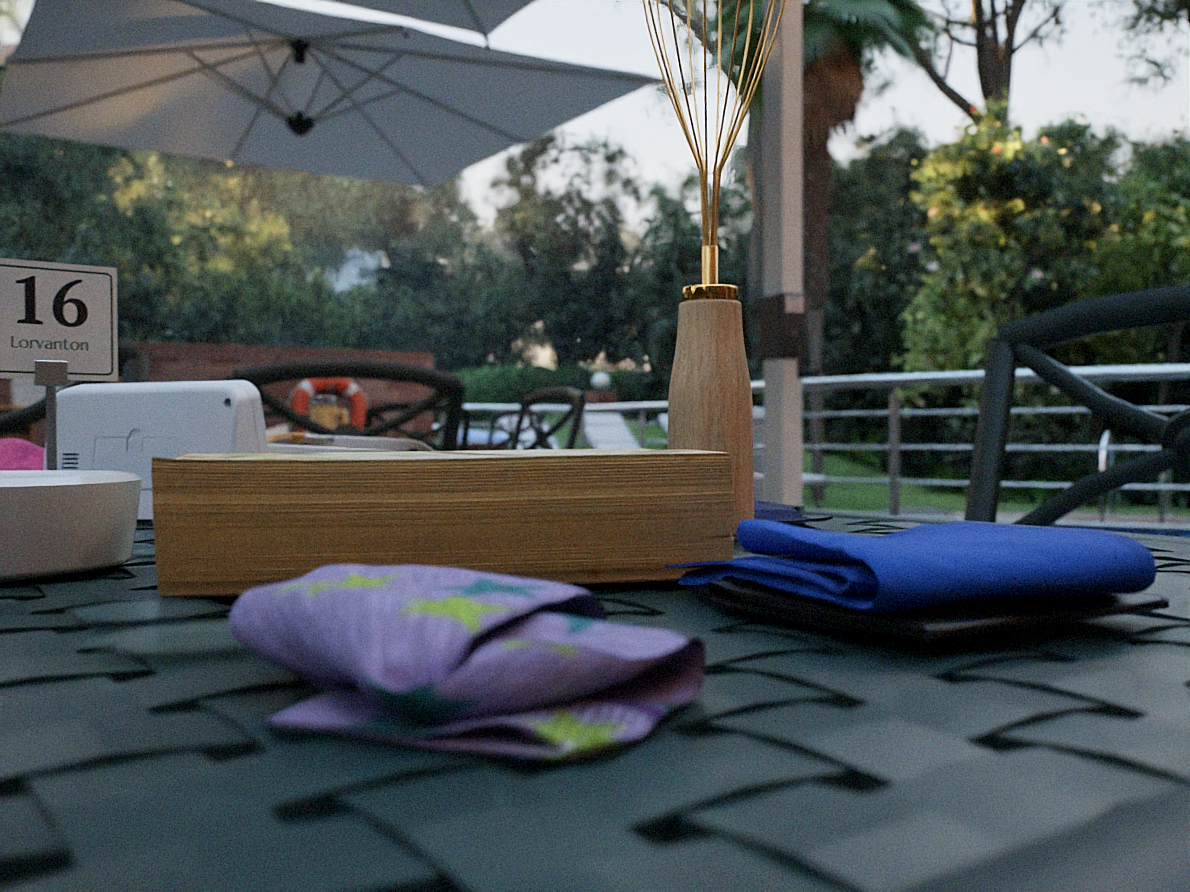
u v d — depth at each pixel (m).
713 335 0.498
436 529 0.334
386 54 5.669
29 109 5.922
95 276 0.534
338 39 5.206
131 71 5.614
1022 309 13.739
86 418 0.639
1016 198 12.855
